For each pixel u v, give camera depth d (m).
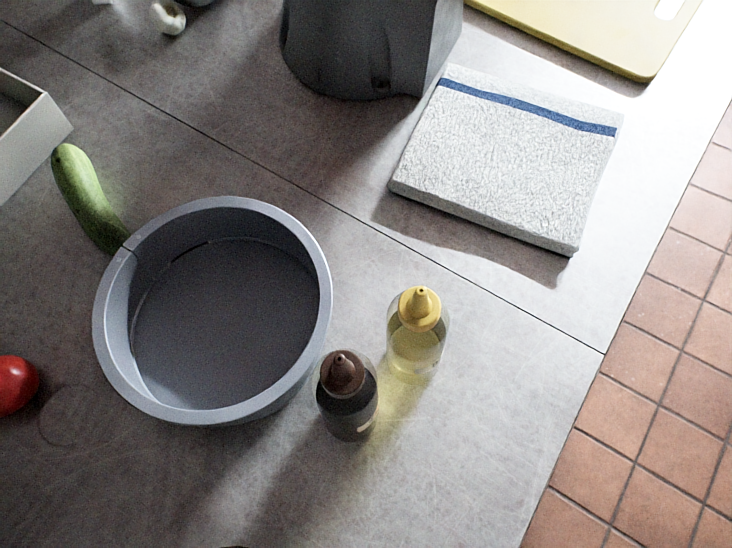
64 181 0.803
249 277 0.791
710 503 1.540
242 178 0.852
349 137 0.876
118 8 0.973
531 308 0.770
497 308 0.770
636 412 1.625
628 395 1.642
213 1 0.978
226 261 0.801
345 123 0.885
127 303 0.746
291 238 0.749
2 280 0.797
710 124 0.871
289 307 0.774
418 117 0.887
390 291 0.782
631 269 0.788
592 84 0.903
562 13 0.938
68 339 0.765
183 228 0.761
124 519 0.683
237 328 0.764
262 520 0.679
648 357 1.681
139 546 0.673
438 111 0.865
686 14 0.930
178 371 0.745
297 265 0.797
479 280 0.786
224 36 0.951
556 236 0.785
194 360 0.749
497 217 0.799
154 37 0.951
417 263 0.796
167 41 0.947
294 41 0.882
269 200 0.837
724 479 1.561
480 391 0.730
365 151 0.866
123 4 0.976
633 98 0.891
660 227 0.811
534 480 0.691
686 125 0.871
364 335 0.759
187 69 0.927
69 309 0.780
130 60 0.934
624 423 1.614
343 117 0.889
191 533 0.676
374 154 0.864
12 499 0.695
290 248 0.785
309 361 0.665
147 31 0.955
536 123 0.851
